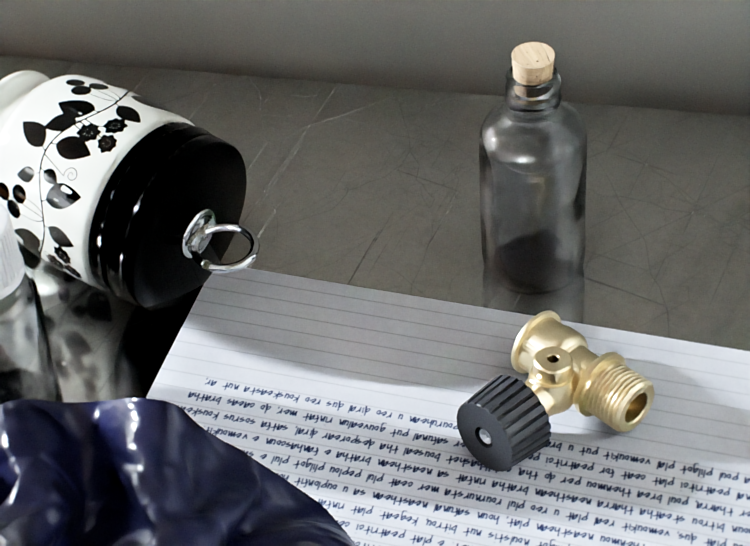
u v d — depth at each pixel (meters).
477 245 0.813
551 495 0.716
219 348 0.778
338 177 0.848
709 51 0.866
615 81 0.887
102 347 0.783
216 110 0.885
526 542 0.702
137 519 0.645
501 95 0.904
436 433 0.741
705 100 0.884
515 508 0.713
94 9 0.918
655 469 0.722
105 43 0.930
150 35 0.921
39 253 0.783
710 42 0.863
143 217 0.745
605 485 0.718
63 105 0.772
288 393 0.759
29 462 0.648
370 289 0.797
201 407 0.757
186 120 0.783
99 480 0.666
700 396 0.746
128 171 0.751
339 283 0.801
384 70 0.908
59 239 0.765
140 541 0.637
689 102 0.886
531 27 0.876
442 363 0.766
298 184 0.846
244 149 0.864
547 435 0.716
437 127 0.868
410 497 0.719
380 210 0.831
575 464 0.726
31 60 0.918
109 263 0.757
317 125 0.873
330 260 0.811
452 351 0.770
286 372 0.767
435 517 0.712
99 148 0.757
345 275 0.804
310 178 0.848
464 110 0.875
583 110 0.871
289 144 0.865
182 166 0.751
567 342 0.737
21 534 0.626
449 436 0.739
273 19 0.901
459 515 0.712
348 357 0.771
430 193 0.837
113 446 0.661
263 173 0.852
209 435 0.676
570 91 0.895
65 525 0.644
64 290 0.807
